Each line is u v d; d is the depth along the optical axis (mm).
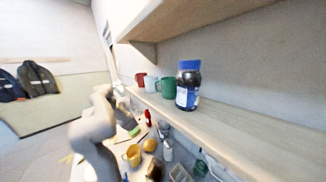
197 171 378
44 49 1593
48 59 1641
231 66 251
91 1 1675
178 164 404
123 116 422
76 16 1763
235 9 184
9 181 1051
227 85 271
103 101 199
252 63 217
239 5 170
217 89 297
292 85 180
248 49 216
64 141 1567
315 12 145
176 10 175
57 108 1896
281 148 139
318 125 169
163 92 333
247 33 210
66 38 1742
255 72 217
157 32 303
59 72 1788
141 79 488
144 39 387
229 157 131
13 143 1587
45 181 1032
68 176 1067
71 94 1998
